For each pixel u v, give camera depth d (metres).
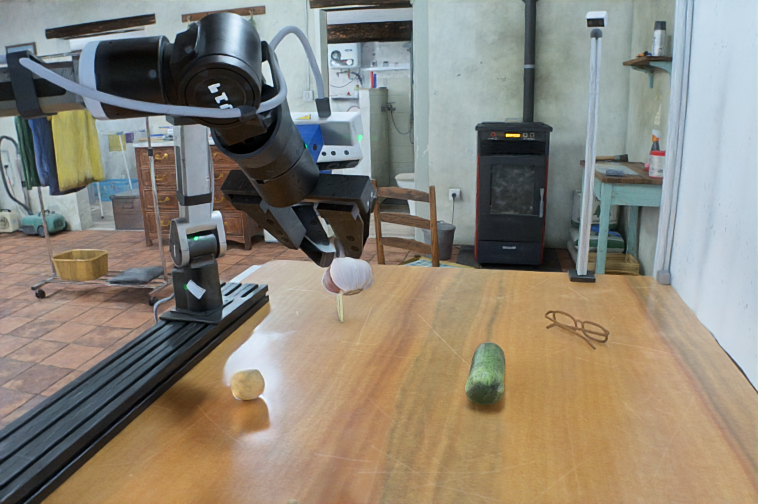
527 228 3.719
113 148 6.823
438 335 1.015
